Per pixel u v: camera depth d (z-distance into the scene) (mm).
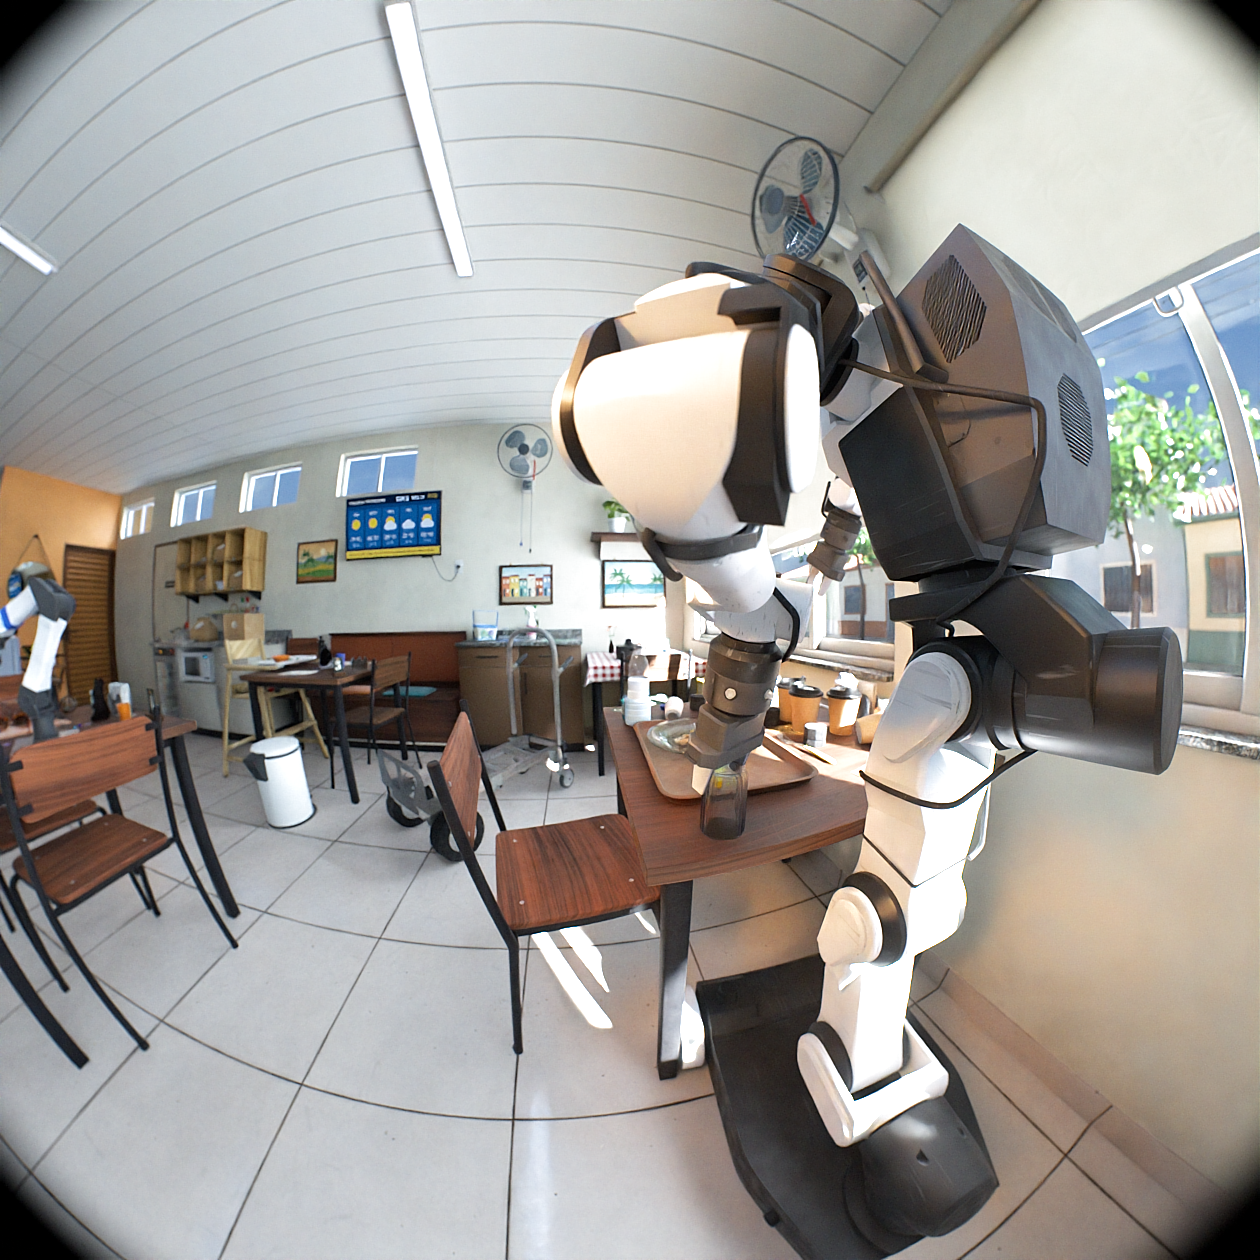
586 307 1553
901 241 566
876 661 1020
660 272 1314
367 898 894
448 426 2700
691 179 795
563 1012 613
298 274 851
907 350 215
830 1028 335
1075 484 161
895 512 306
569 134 594
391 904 900
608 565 2964
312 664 1908
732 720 395
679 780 610
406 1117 257
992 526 212
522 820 1609
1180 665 97
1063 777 390
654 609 3060
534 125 541
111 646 1813
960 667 260
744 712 378
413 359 1753
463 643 2350
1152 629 109
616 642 3010
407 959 691
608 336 162
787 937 839
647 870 371
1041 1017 234
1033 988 285
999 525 206
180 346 822
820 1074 270
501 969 732
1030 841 427
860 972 325
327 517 2516
